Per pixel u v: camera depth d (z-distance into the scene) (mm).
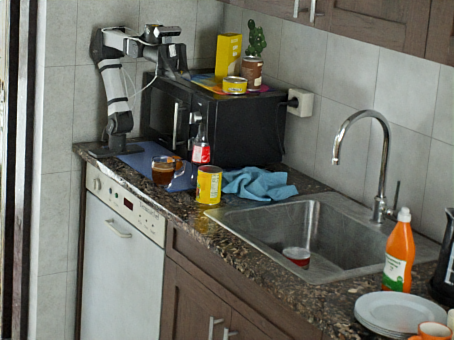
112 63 3252
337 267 2836
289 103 3101
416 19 2218
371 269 2420
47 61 3244
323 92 3060
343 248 2817
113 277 3226
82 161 3404
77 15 3262
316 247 2922
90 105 3368
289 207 2880
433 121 2637
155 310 2963
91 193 3358
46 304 3464
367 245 2726
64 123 3332
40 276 3424
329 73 3028
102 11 3307
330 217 2871
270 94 3156
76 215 3443
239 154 3130
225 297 2575
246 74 3172
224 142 3087
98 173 3274
